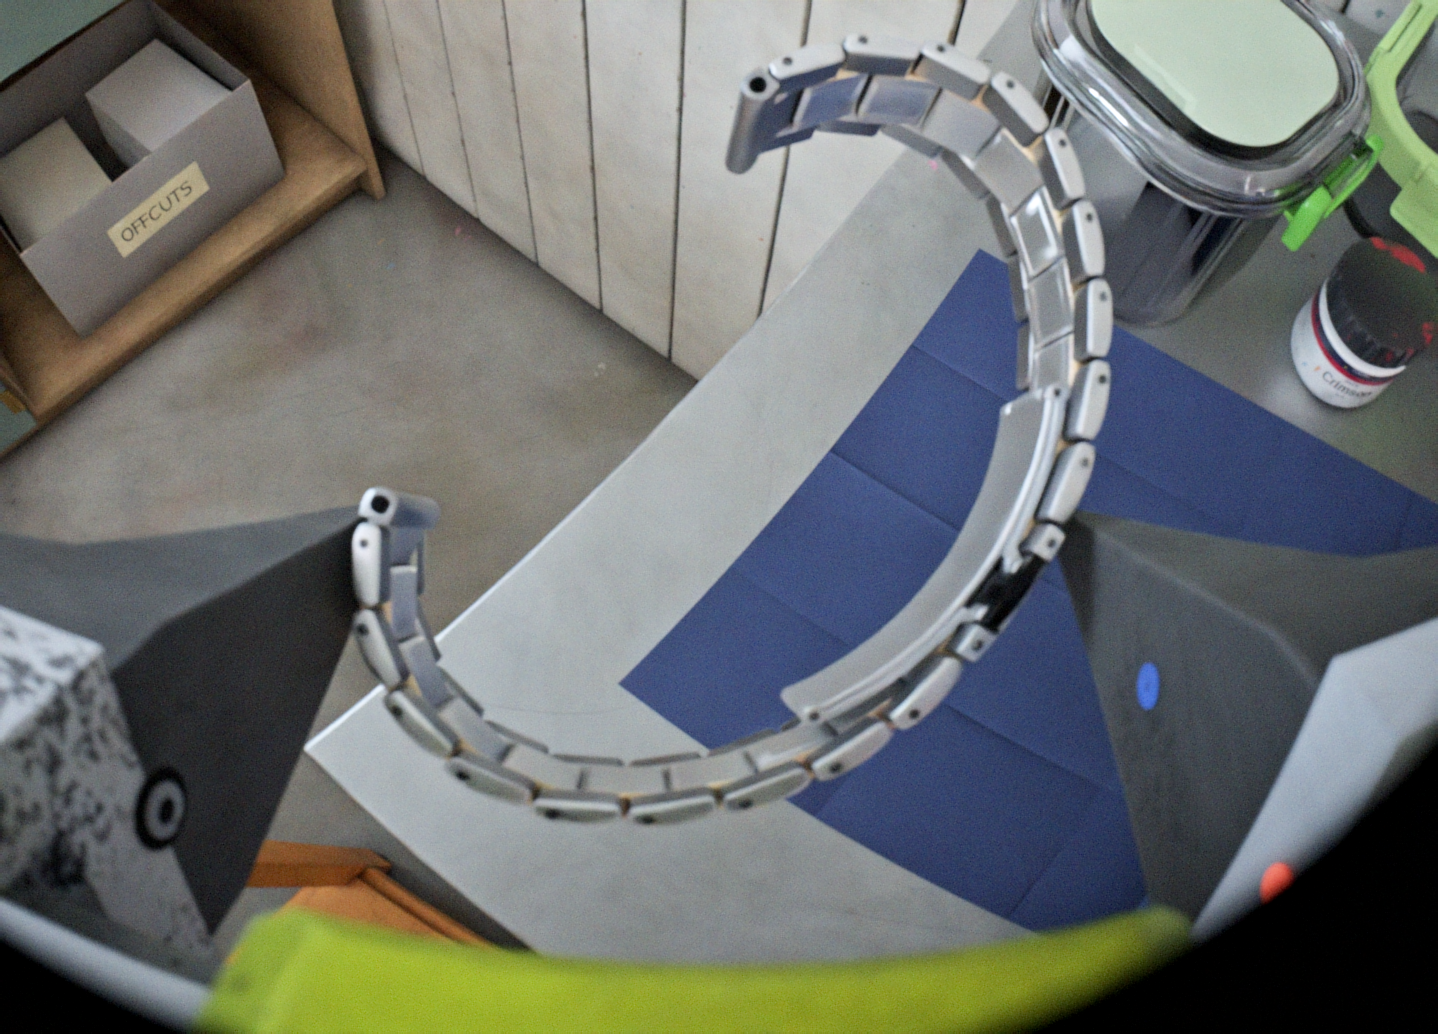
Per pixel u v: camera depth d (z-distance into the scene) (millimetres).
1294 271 336
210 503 1121
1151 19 311
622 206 1148
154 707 54
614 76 1016
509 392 1264
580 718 238
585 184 1181
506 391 1265
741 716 236
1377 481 256
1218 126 272
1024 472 99
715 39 876
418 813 212
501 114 1236
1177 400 301
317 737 229
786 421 314
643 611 265
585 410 1242
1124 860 176
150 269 1262
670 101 972
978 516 105
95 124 1448
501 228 1433
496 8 1108
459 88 1280
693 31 891
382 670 84
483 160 1347
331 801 823
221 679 65
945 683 82
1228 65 292
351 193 1525
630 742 231
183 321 1338
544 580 273
